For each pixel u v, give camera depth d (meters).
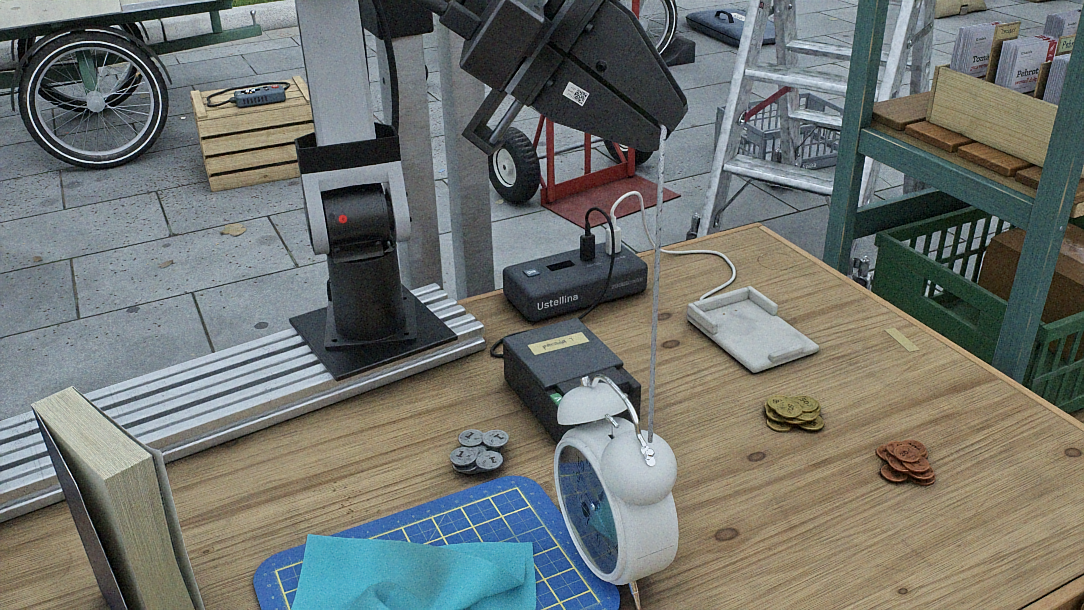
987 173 1.102
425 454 0.836
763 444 0.837
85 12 3.079
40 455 0.801
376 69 4.405
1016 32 1.091
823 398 0.894
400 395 0.913
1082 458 0.809
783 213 2.965
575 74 0.518
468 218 1.121
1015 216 1.045
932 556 0.716
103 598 0.696
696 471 0.808
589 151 3.088
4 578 0.714
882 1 1.149
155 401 0.861
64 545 0.744
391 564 0.703
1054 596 0.677
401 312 0.936
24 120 3.210
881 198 3.055
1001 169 1.071
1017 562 0.708
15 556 0.734
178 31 4.881
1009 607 0.670
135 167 3.423
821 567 0.710
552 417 0.836
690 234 2.688
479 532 0.746
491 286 1.181
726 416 0.873
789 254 1.146
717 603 0.683
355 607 0.635
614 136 0.525
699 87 4.077
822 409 0.879
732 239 1.184
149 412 0.845
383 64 0.953
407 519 0.760
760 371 0.935
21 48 3.725
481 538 0.740
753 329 0.983
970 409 0.873
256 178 3.242
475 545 0.731
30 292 2.629
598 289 1.035
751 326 0.988
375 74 4.336
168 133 3.726
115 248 2.859
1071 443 0.827
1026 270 1.046
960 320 1.247
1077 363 1.190
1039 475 0.792
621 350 0.972
